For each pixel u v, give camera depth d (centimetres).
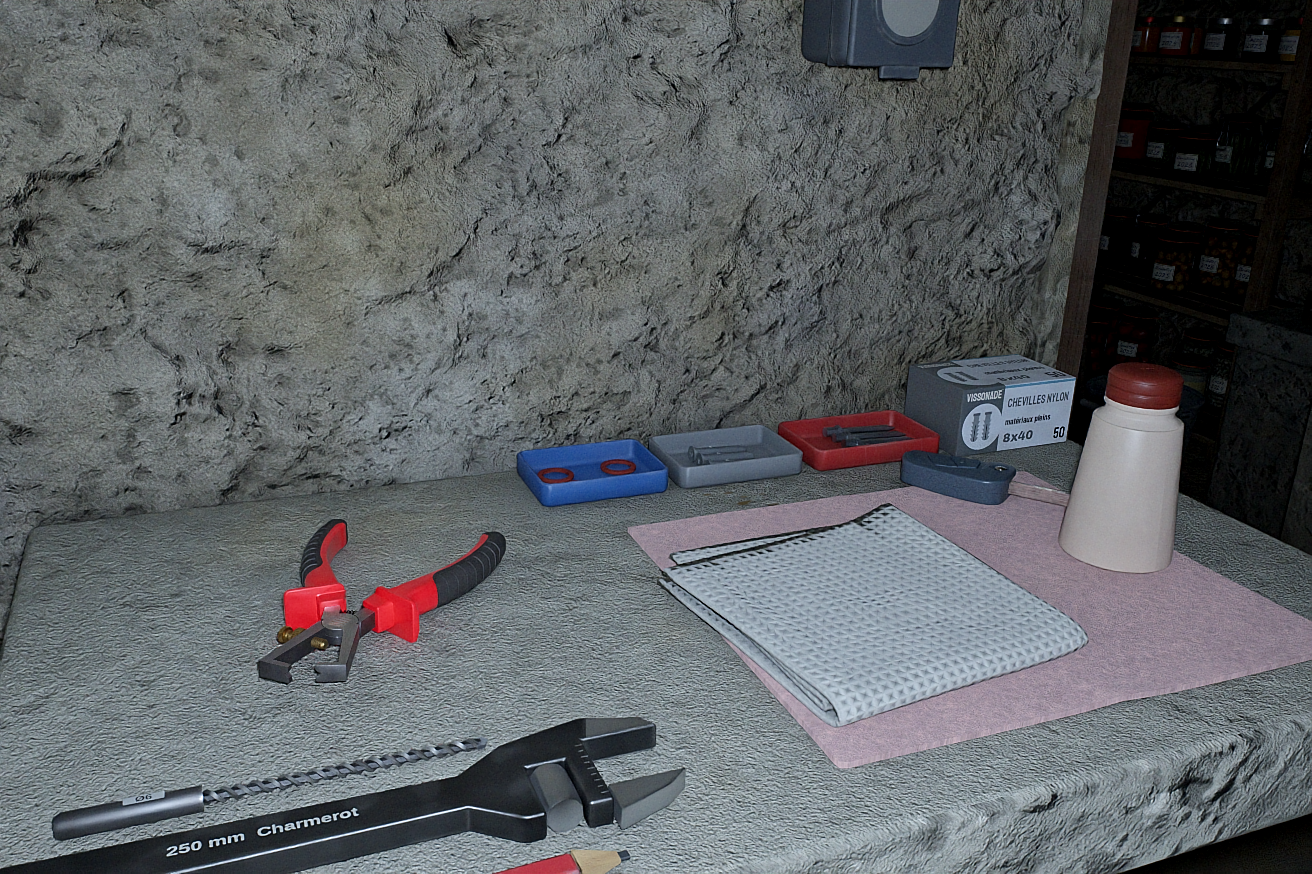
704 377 81.1
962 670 51.4
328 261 68.5
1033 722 50.1
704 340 80.2
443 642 55.3
